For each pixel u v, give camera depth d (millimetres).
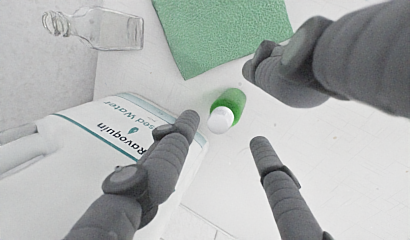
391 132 187
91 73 307
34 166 125
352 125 197
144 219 58
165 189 61
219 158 271
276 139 231
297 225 65
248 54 189
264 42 76
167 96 261
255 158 118
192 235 302
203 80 234
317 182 234
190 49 198
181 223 312
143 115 227
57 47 235
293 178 95
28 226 98
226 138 254
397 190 206
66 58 254
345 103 191
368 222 231
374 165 204
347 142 205
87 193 124
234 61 213
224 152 264
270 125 227
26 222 99
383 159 199
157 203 61
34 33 205
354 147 204
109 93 296
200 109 251
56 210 109
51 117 173
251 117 231
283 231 68
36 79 232
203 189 306
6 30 182
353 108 190
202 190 307
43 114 266
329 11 168
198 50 196
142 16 229
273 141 233
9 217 98
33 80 230
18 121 239
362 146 201
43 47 221
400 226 220
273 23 166
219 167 277
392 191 208
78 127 170
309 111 206
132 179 56
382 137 192
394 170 199
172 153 75
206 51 195
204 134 256
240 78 218
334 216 244
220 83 228
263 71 64
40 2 196
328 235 63
